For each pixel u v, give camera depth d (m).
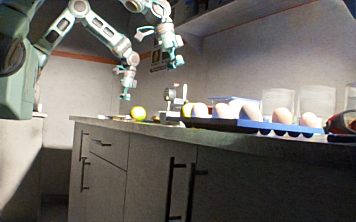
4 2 0.722
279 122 0.664
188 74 2.091
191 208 0.713
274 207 0.494
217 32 1.830
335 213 0.394
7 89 0.820
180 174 0.771
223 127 0.708
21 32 0.741
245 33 1.604
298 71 1.275
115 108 3.278
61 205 3.004
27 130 2.280
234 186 0.588
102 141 1.416
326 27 1.159
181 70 2.181
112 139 1.284
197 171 0.657
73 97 3.067
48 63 2.940
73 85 3.064
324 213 0.409
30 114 1.053
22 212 2.319
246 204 0.553
